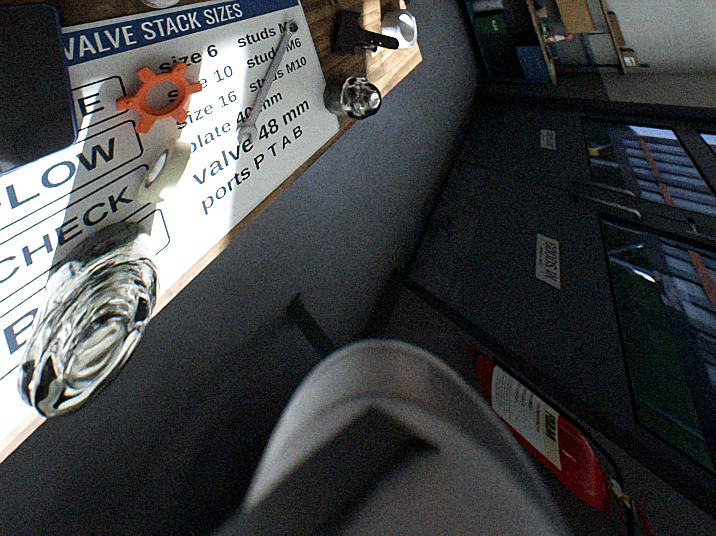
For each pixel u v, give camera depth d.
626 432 0.870
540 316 1.274
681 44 2.559
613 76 2.869
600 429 0.888
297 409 0.057
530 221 1.724
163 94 0.277
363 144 1.638
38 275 0.195
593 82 2.865
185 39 0.305
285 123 0.374
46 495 0.603
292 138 0.376
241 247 1.012
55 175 0.212
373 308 1.396
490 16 3.323
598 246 1.485
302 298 1.135
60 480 0.620
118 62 0.257
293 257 1.149
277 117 0.367
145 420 0.736
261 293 1.024
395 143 1.879
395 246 1.629
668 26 2.593
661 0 2.589
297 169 0.373
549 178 1.993
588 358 1.109
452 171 2.330
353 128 1.607
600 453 0.847
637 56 2.790
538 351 1.167
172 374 0.796
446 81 2.783
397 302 1.401
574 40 3.134
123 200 0.237
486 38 3.735
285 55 0.402
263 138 0.345
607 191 1.774
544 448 0.818
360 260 1.409
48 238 0.202
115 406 0.704
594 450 0.855
